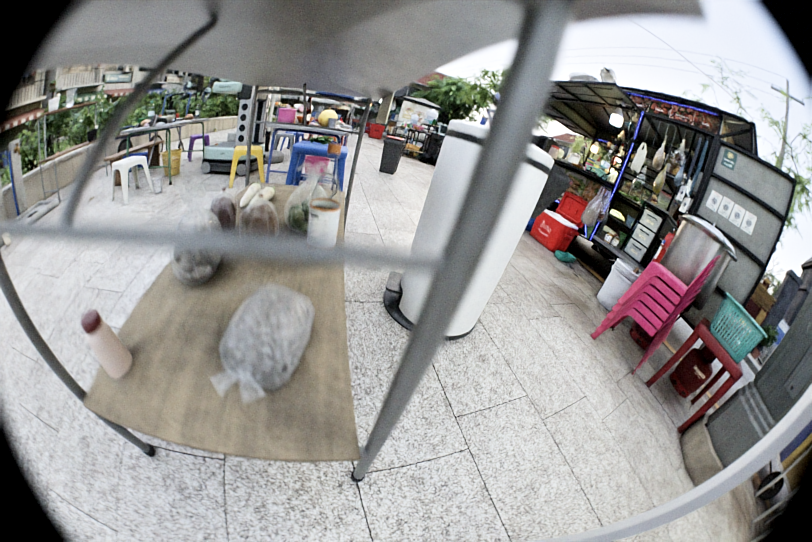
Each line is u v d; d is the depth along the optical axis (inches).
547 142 94.45
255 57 11.36
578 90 69.83
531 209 25.93
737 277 27.50
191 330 12.18
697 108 31.37
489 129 3.47
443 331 5.51
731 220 28.96
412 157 231.61
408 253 4.43
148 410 6.75
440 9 4.57
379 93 26.82
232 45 7.92
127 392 6.54
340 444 10.42
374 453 10.70
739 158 22.12
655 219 64.74
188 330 12.06
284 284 19.19
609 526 6.80
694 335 26.43
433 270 4.64
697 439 17.42
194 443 7.09
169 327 11.42
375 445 9.87
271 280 19.06
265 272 19.62
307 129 54.99
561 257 82.85
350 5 4.87
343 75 18.05
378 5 4.81
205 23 4.22
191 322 12.64
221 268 18.03
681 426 23.47
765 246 17.82
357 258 4.09
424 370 6.35
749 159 18.58
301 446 9.62
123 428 6.90
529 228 105.33
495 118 3.33
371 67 13.80
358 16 5.75
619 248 83.37
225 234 3.29
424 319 5.46
